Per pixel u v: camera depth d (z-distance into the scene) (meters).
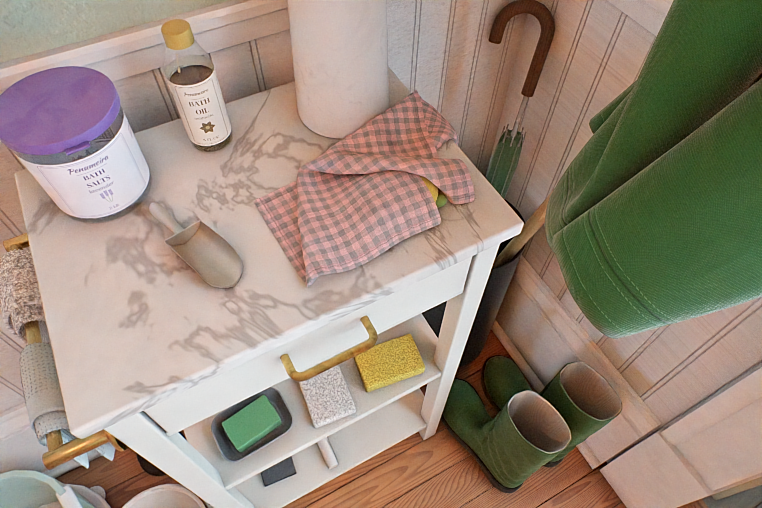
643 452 1.083
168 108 0.723
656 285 0.397
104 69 0.632
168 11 0.629
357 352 0.598
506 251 1.058
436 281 0.647
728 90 0.351
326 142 0.672
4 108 0.518
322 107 0.636
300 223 0.585
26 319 0.618
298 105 0.674
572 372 1.087
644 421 1.062
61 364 0.505
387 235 0.571
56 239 0.585
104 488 1.242
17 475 1.054
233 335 0.523
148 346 0.516
